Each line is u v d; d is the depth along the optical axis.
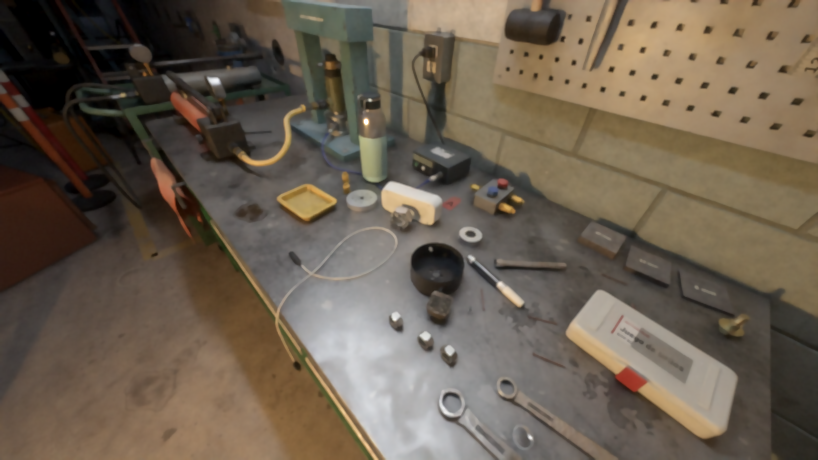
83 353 1.244
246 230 0.644
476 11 0.717
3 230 1.417
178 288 1.526
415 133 1.067
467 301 0.523
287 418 1.093
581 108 0.647
